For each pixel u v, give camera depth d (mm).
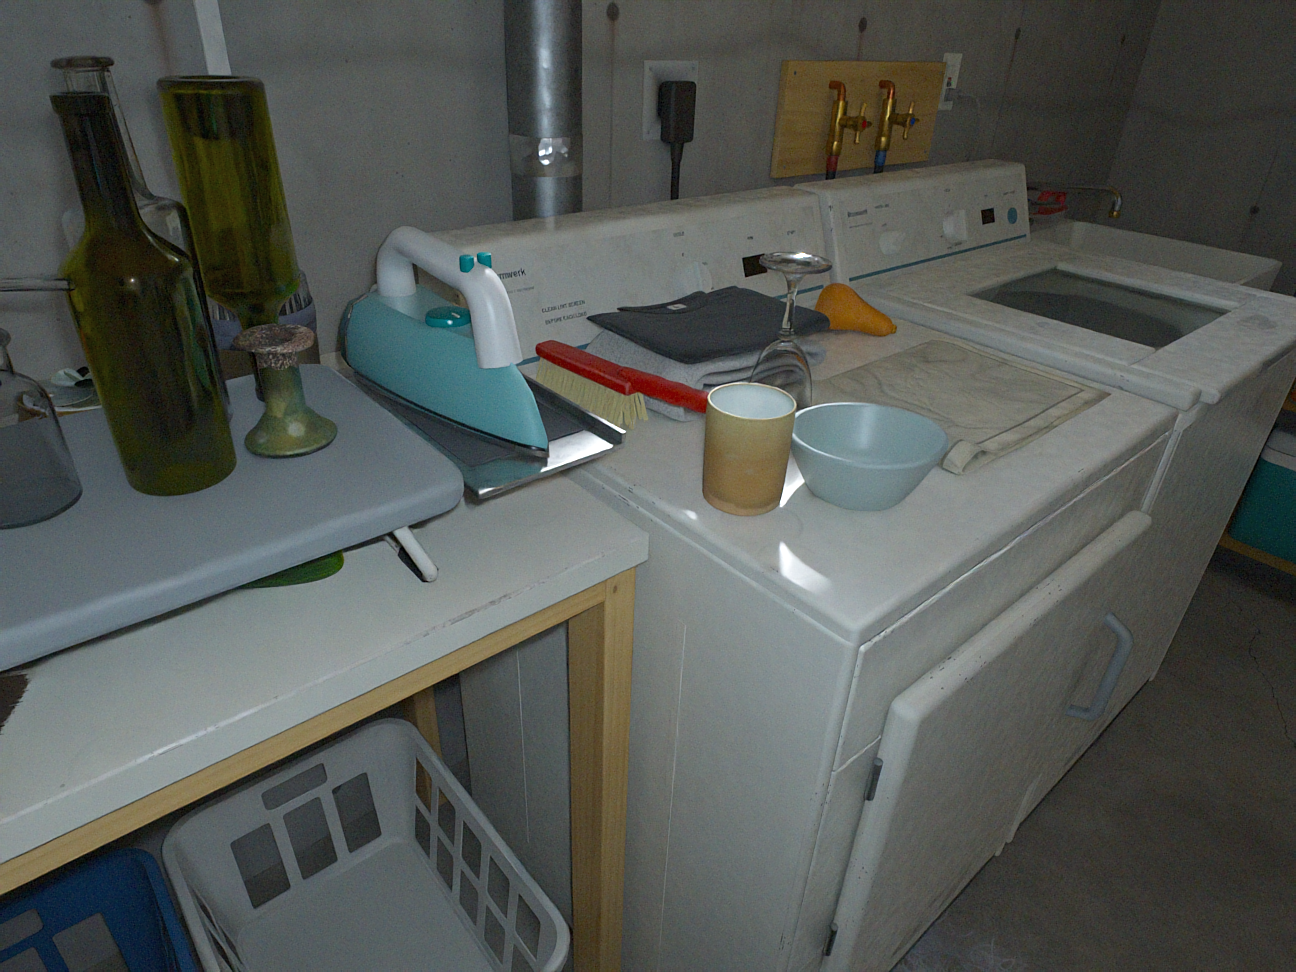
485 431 682
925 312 1278
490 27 1067
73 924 1121
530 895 1118
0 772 487
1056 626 888
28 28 772
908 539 724
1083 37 2088
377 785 1397
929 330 1233
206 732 523
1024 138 2096
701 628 768
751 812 798
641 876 1038
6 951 1073
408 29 1001
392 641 604
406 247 711
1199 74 2280
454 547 713
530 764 1217
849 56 1540
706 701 800
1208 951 1334
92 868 1117
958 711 767
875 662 667
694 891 940
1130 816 1564
